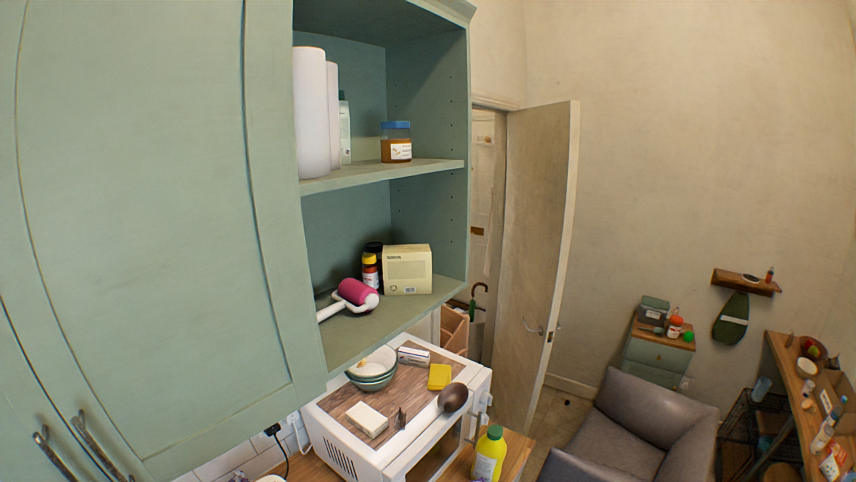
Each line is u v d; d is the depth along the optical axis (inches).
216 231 13.57
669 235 59.04
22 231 6.00
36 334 6.51
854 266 22.07
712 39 40.28
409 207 38.05
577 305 78.07
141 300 10.91
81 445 7.59
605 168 65.65
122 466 9.20
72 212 8.00
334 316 29.11
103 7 6.68
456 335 79.70
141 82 9.28
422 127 33.91
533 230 56.48
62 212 7.62
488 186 118.73
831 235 29.13
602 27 55.81
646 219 62.00
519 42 65.42
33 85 5.33
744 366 48.51
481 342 94.81
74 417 6.86
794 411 22.45
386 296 32.86
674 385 53.03
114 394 9.67
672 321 53.72
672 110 51.91
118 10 7.29
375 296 29.12
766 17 28.53
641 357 57.86
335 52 29.09
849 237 24.74
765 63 33.21
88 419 8.16
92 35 6.81
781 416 32.59
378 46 33.25
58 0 4.79
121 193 9.68
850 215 24.00
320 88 19.47
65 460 6.54
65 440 6.86
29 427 5.30
